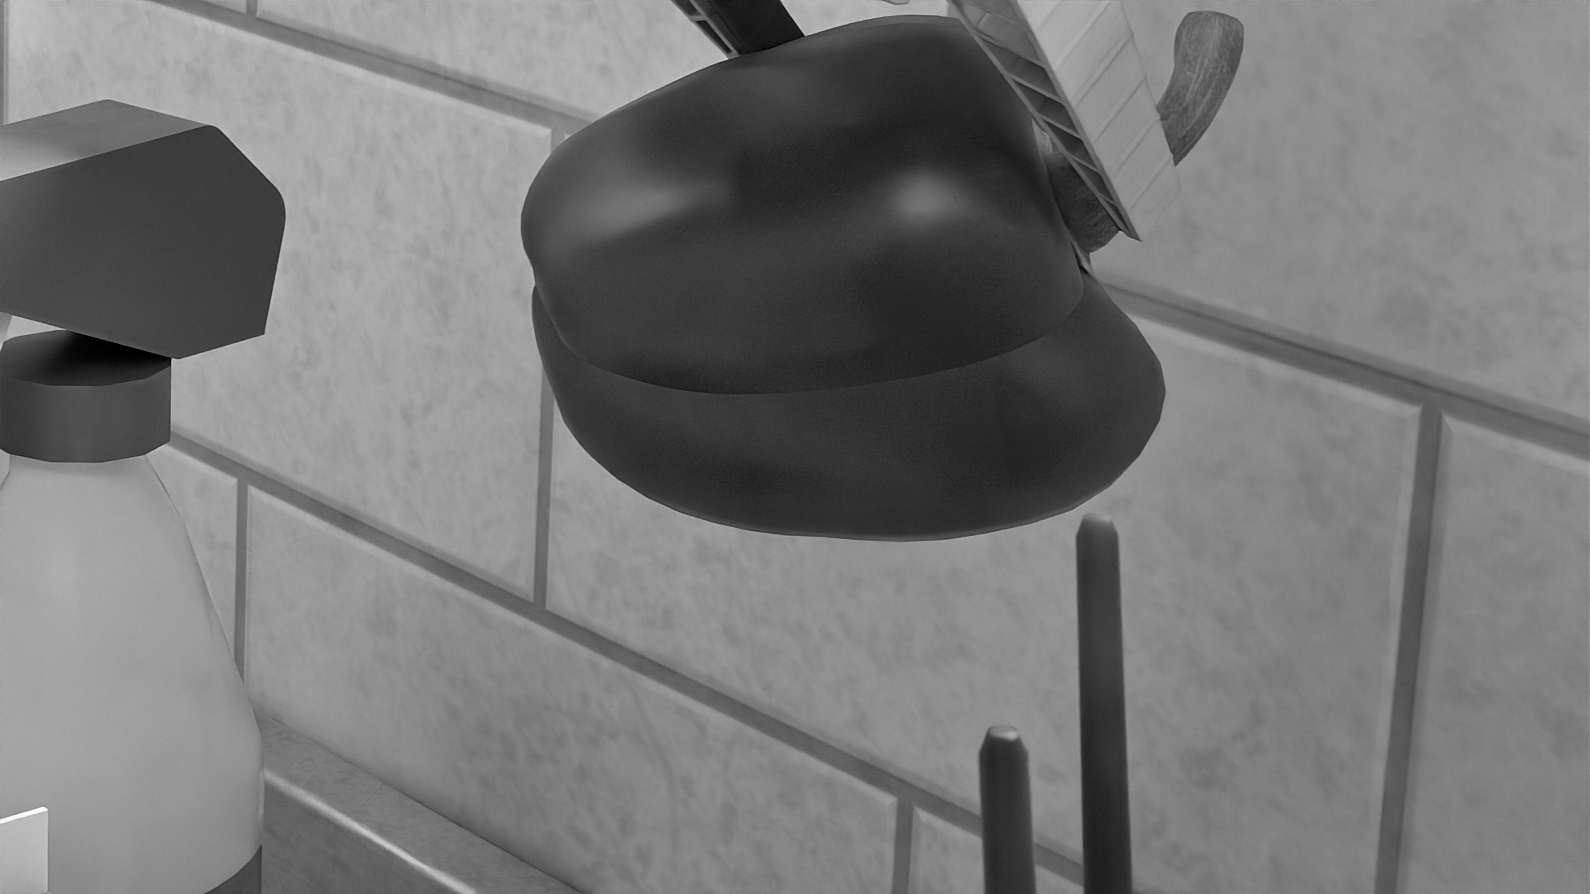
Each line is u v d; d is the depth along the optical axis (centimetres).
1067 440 50.8
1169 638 59.0
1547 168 52.3
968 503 51.5
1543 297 52.6
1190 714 58.9
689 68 66.6
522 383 71.6
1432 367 54.3
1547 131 52.2
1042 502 51.5
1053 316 50.8
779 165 50.9
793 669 66.3
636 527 69.3
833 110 51.3
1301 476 56.5
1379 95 54.5
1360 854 56.5
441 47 72.3
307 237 76.7
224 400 79.9
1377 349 55.1
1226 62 51.9
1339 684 56.4
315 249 76.5
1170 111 52.0
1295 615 56.9
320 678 78.3
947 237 50.0
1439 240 53.9
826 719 65.7
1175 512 58.6
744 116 52.1
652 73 67.4
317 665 78.3
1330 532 56.2
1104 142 49.6
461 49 71.8
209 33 78.7
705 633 68.1
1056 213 50.9
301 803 75.5
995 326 50.5
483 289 72.2
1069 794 61.2
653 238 51.4
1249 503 57.4
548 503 71.4
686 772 69.0
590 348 52.2
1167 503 58.7
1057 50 47.8
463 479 73.4
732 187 51.1
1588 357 52.1
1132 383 51.1
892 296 50.2
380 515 75.8
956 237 50.0
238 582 80.3
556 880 71.9
